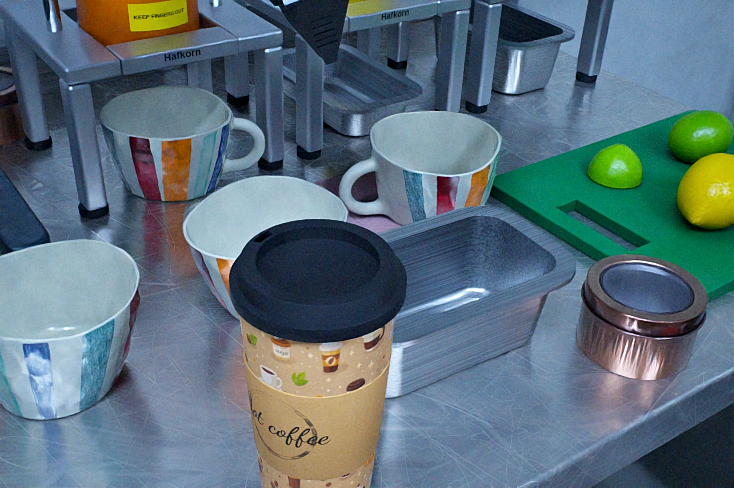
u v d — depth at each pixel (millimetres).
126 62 680
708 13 1593
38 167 801
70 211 740
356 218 748
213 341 604
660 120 912
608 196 772
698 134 804
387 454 523
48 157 818
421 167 786
